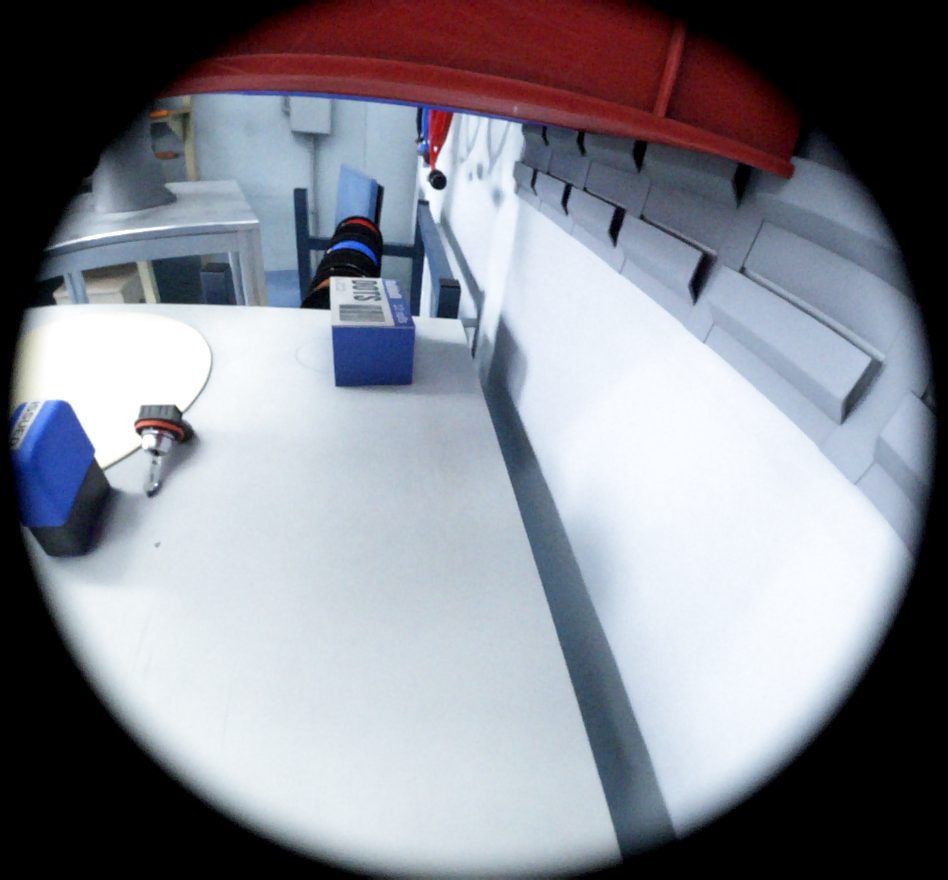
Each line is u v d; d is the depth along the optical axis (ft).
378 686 0.565
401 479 0.891
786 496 0.380
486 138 1.647
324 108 5.204
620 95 0.282
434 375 1.247
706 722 0.453
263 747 0.474
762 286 0.375
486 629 0.661
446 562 0.748
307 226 2.862
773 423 0.398
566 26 0.247
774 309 0.361
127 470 0.777
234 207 2.427
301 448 0.916
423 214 2.624
